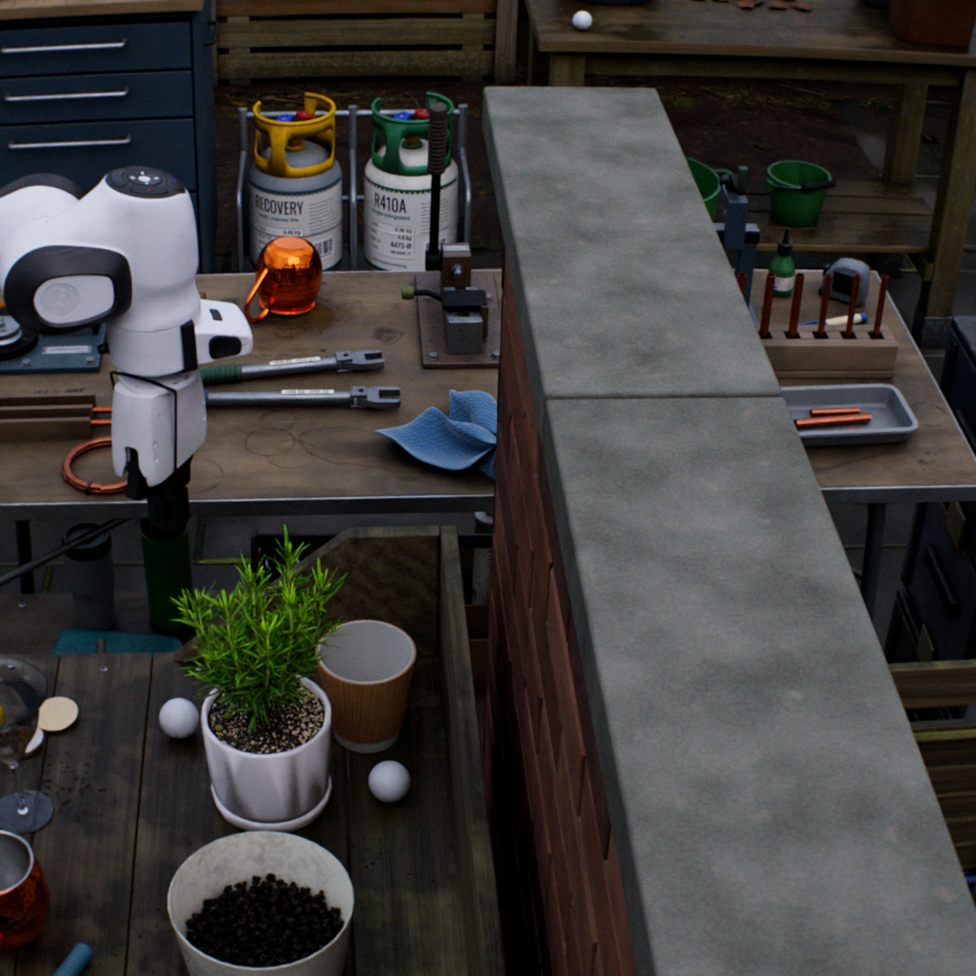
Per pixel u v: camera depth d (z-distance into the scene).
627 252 1.395
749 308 2.627
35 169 3.930
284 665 1.603
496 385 2.433
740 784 0.911
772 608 1.033
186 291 1.521
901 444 2.354
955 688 1.811
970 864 2.057
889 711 0.961
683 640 1.006
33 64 3.778
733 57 3.825
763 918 0.834
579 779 1.265
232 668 1.618
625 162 1.537
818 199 4.178
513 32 5.452
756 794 0.905
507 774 1.839
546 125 1.598
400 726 1.834
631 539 1.083
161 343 1.525
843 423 2.376
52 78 3.804
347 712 1.787
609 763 0.944
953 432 2.385
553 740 1.442
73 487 2.198
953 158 3.987
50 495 2.181
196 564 3.478
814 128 5.399
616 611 1.026
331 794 1.778
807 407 2.412
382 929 1.632
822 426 2.378
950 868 0.863
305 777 1.692
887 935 0.825
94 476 2.219
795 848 0.873
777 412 1.210
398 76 5.568
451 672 1.730
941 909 0.839
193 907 1.597
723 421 1.197
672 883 0.852
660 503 1.116
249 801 1.694
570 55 3.767
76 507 2.174
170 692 1.893
